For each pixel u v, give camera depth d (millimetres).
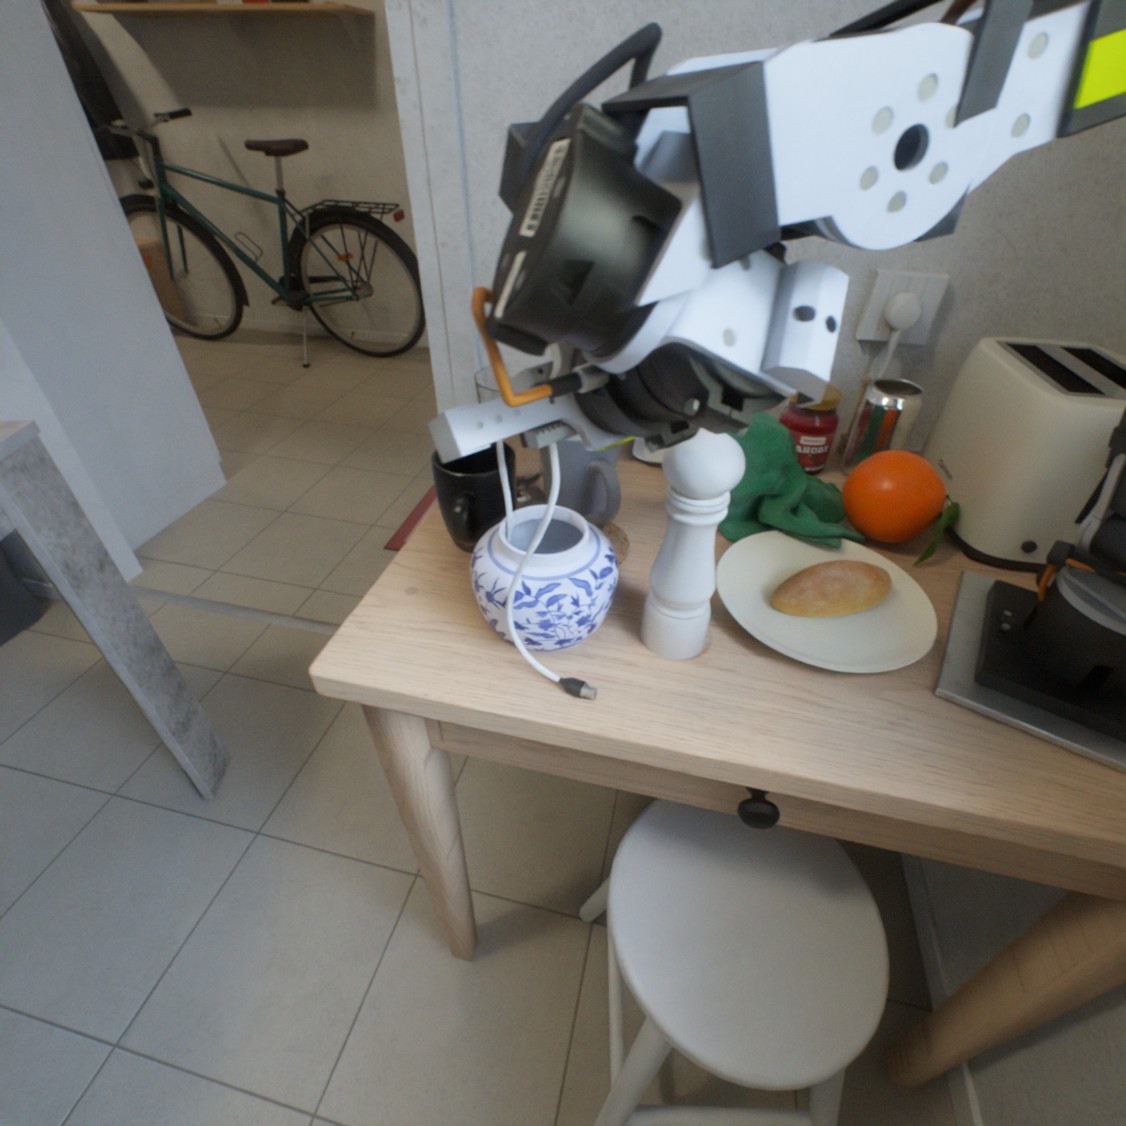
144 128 2666
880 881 1074
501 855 1097
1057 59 173
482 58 692
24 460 757
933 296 717
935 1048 742
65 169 1458
